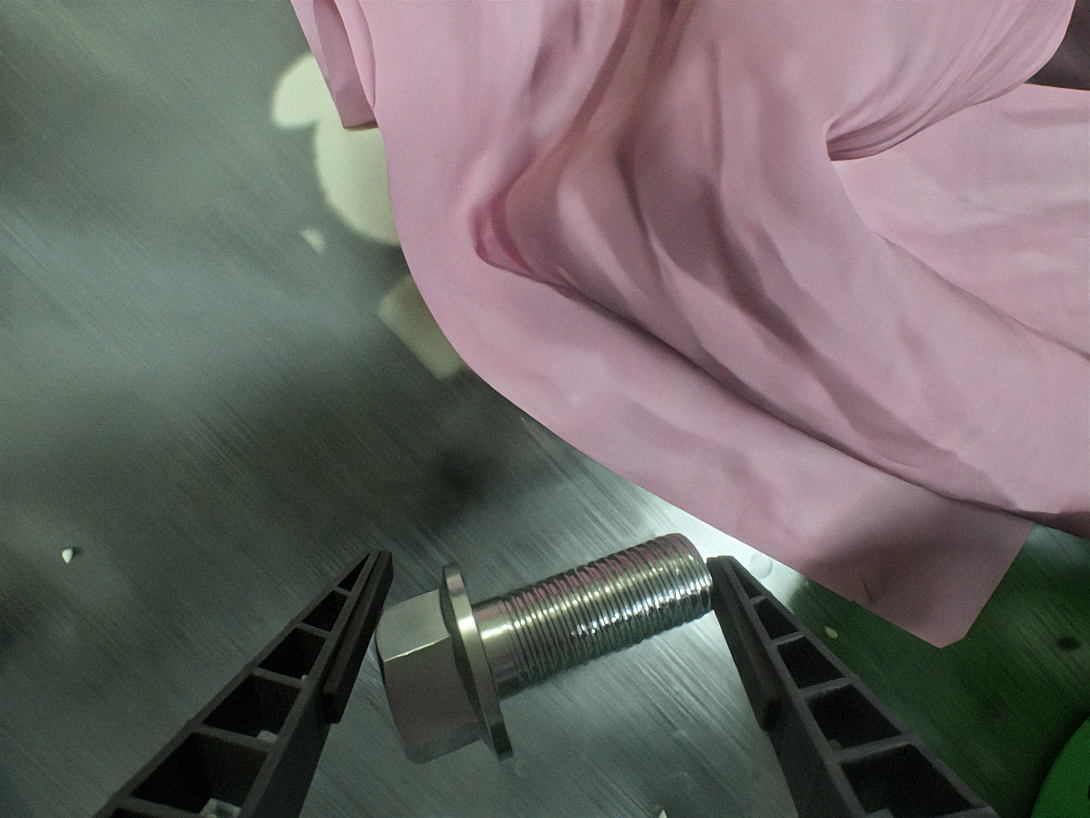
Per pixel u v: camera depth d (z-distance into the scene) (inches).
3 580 6.72
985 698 7.19
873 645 7.10
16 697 6.81
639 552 4.06
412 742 3.31
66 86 6.40
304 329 6.64
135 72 6.41
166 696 6.86
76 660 6.80
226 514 6.75
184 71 6.42
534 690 7.00
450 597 3.51
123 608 6.78
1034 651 7.18
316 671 3.12
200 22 6.40
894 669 7.13
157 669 6.84
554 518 6.88
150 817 2.37
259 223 6.55
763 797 7.18
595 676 7.02
